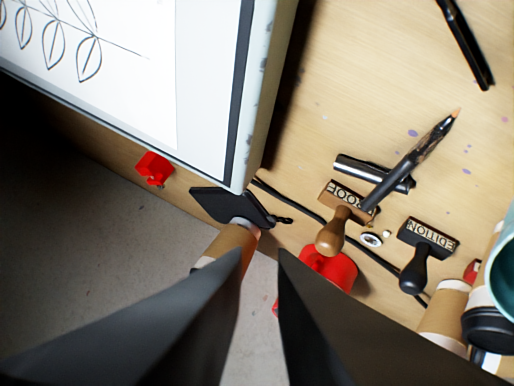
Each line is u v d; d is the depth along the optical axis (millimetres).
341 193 389
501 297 230
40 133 700
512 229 178
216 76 277
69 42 326
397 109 291
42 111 621
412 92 272
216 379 88
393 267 471
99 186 662
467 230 354
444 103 265
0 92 655
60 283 577
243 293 603
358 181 380
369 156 346
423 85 263
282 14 231
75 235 616
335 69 291
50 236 610
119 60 313
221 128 323
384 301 556
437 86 257
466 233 357
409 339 59
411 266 355
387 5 230
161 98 328
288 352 92
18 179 650
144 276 599
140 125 381
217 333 85
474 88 242
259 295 604
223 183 395
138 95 341
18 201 631
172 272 607
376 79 279
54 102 571
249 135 318
